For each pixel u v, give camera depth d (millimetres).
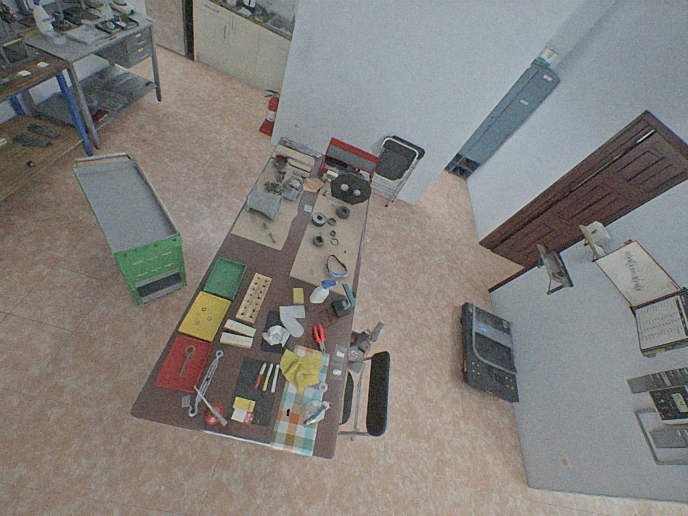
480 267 3933
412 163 3491
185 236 2571
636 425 1944
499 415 2744
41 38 2087
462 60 2700
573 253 2813
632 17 3073
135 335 2011
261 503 1765
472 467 2371
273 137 3653
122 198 1772
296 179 2252
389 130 3346
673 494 1677
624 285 2217
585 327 2475
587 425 2211
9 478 1449
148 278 1884
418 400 2525
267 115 3650
